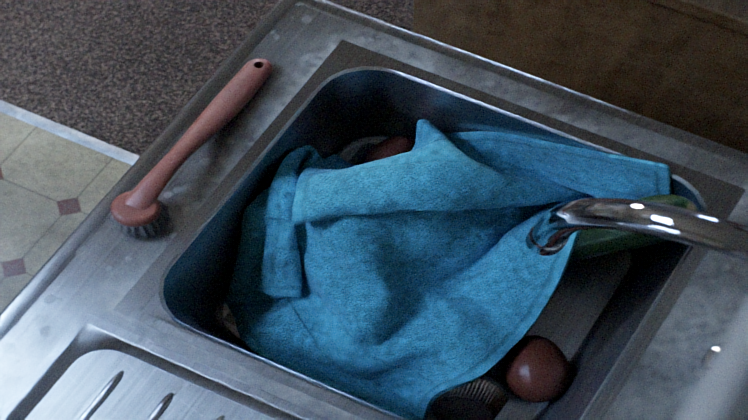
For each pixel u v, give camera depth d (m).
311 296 0.895
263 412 0.765
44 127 1.836
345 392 0.835
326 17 0.897
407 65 0.878
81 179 1.796
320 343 0.872
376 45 0.886
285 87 0.870
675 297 0.795
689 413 0.168
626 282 0.953
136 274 0.803
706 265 0.805
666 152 0.844
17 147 1.821
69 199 1.781
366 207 0.834
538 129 0.861
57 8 1.939
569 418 0.795
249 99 0.854
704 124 1.227
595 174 0.882
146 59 1.894
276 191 0.861
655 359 0.775
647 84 1.190
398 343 0.874
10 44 1.907
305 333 0.876
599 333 0.916
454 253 0.899
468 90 0.868
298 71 0.876
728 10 0.968
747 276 0.801
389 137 0.965
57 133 1.831
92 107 1.854
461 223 0.891
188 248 0.818
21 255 1.740
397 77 0.883
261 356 0.839
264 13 1.933
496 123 0.885
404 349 0.870
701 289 0.797
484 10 1.184
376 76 0.892
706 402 0.163
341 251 0.855
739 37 1.012
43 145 1.822
